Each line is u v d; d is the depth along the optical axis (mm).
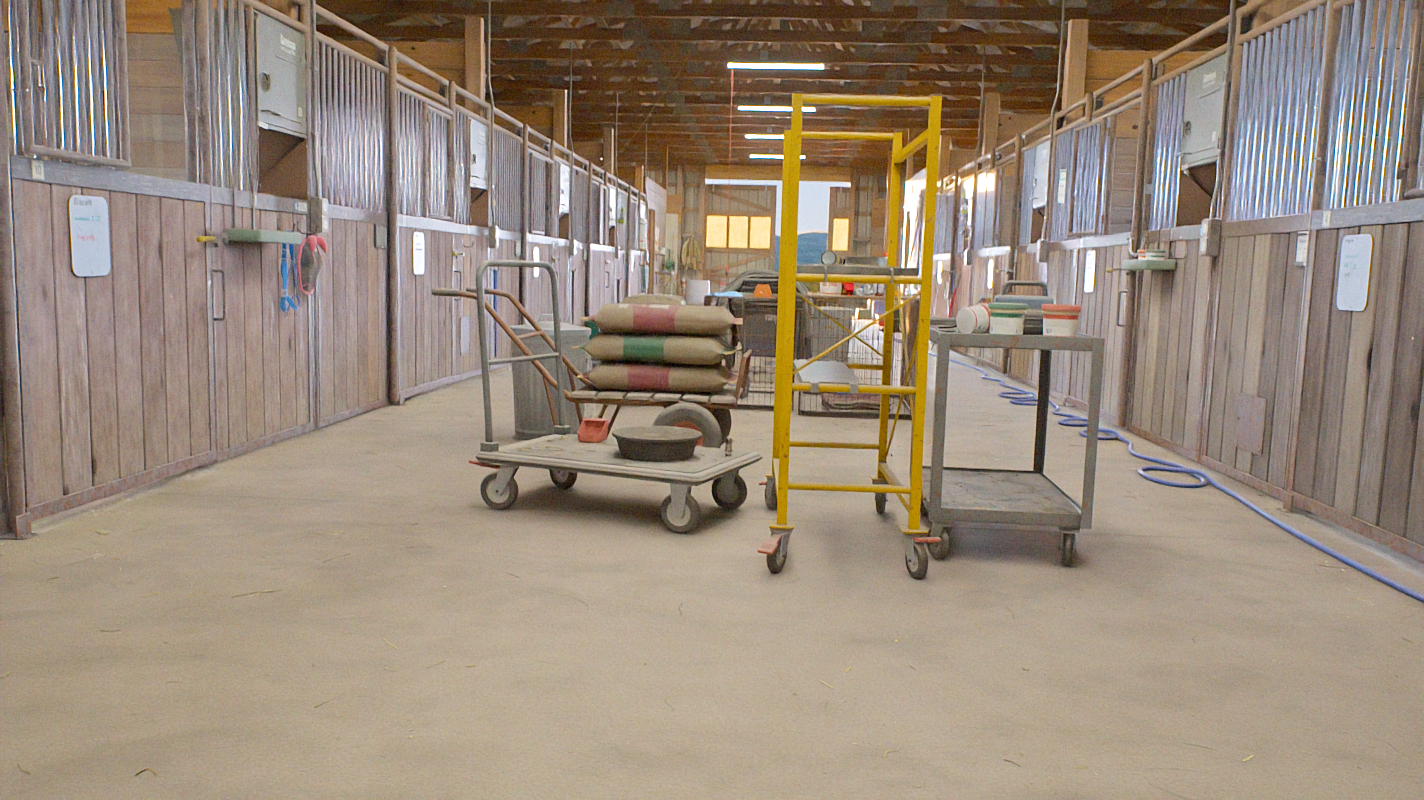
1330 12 4404
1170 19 11238
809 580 3370
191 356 4657
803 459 5558
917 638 2858
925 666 2654
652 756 2123
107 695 2345
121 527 3792
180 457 4599
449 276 8247
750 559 3597
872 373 10530
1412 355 3759
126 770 2006
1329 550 3860
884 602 3165
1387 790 2064
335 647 2674
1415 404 3731
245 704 2317
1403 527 3777
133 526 3811
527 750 2134
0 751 2069
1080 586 3386
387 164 7076
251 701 2334
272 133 5555
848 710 2373
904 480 5062
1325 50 4433
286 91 5580
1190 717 2386
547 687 2456
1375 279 4008
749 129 21221
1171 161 6374
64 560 3366
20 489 3623
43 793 1912
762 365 11093
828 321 11537
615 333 5255
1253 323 5168
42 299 3705
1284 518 4460
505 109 13056
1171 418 6190
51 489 3786
